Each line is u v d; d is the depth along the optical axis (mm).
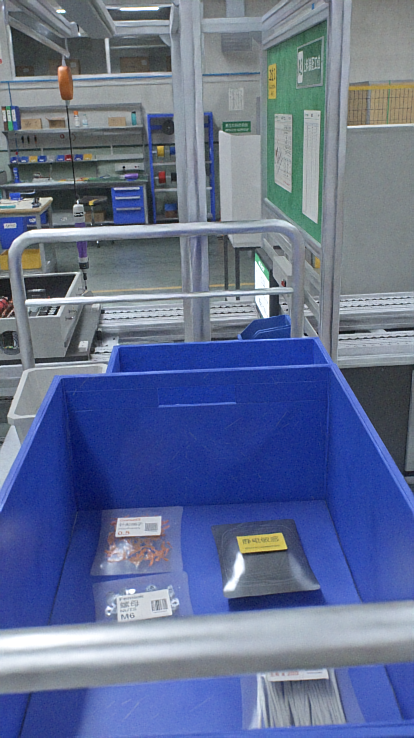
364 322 3535
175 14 1737
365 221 3712
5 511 643
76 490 1004
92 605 820
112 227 1367
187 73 1346
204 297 1431
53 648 304
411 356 2888
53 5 9045
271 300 2122
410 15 9371
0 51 9199
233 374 944
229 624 312
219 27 2185
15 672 300
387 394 2966
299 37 1705
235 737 396
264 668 308
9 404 3572
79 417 961
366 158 3591
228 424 972
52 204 9974
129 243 9196
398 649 309
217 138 9790
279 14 1872
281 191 2085
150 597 778
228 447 985
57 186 9144
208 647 305
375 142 3564
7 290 3549
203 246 1473
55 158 9624
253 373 944
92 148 9729
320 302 1562
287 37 1807
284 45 1908
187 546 923
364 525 784
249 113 9696
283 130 1985
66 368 1379
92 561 899
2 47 9186
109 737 399
